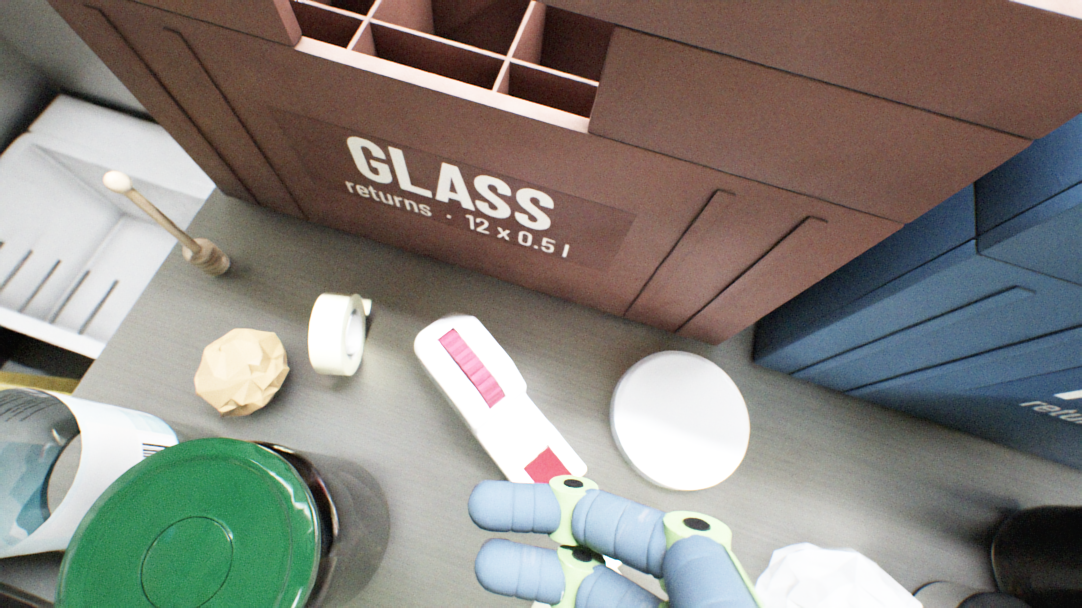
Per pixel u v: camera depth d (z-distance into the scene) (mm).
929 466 345
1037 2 118
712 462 321
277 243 376
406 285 370
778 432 347
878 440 349
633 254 276
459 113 213
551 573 131
